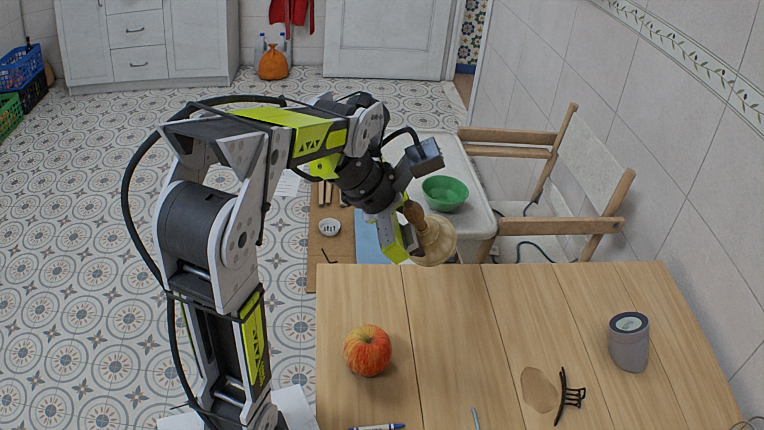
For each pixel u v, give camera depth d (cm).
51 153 242.9
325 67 332.7
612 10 122.8
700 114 90.0
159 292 175.7
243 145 30.5
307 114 47.1
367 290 88.4
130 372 146.2
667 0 96.1
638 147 116.6
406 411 69.9
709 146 87.8
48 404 128.3
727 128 81.2
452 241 72.3
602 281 95.1
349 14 310.0
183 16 279.0
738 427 66.2
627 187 103.5
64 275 174.3
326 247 204.0
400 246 60.0
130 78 300.5
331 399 70.4
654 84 107.0
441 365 77.0
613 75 126.7
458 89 343.4
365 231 210.9
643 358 76.4
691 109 93.1
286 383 153.0
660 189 107.3
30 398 127.8
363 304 85.7
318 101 53.3
